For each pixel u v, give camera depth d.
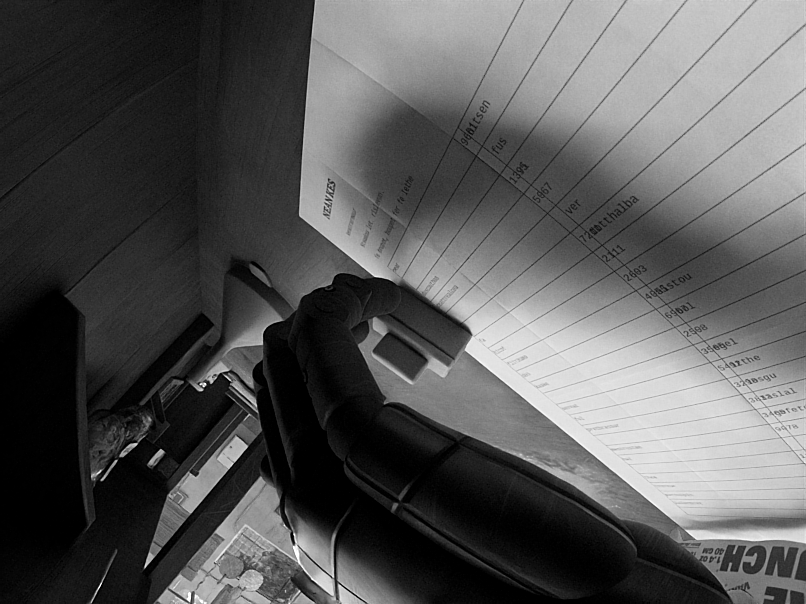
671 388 0.135
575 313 0.140
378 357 0.192
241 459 0.792
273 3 0.116
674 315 0.113
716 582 0.070
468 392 0.254
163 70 0.146
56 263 0.188
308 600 6.529
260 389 0.142
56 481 0.190
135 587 0.587
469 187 0.128
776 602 0.120
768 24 0.053
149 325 0.479
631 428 0.170
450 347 0.190
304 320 0.112
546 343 0.164
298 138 0.164
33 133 0.112
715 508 0.172
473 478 0.079
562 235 0.119
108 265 0.248
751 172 0.072
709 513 0.179
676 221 0.092
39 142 0.118
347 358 0.101
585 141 0.093
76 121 0.127
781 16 0.051
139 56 0.128
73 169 0.147
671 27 0.063
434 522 0.078
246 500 6.440
